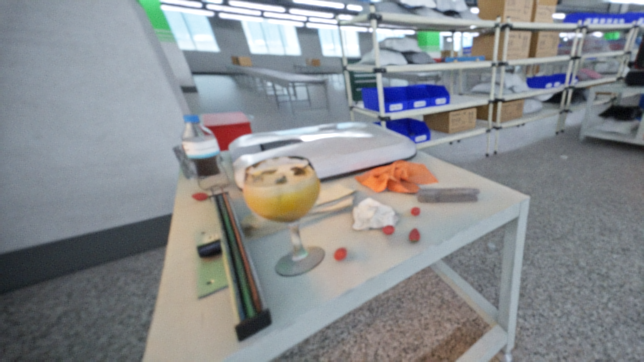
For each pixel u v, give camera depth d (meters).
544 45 2.955
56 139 1.297
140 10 1.542
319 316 0.428
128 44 1.319
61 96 1.272
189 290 0.469
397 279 0.509
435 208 0.676
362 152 0.900
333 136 1.045
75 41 1.253
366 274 0.476
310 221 0.636
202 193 0.737
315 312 0.422
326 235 0.584
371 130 1.158
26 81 1.227
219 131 1.682
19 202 1.304
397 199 0.724
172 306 0.443
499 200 0.709
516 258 0.777
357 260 0.509
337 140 1.000
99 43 1.282
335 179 0.854
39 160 1.293
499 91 2.643
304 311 0.415
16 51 1.201
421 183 0.801
